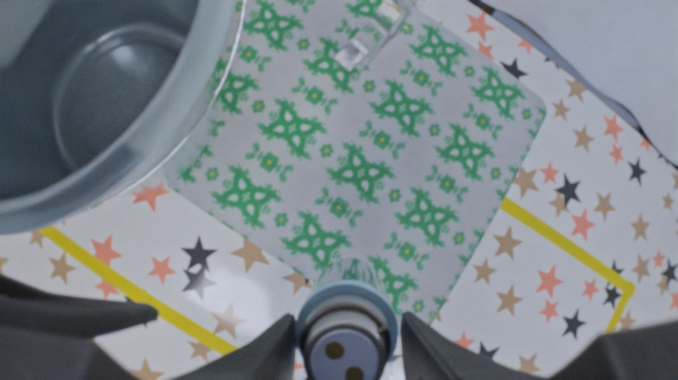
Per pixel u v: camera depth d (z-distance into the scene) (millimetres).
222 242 490
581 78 1203
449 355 93
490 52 547
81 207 221
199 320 480
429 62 532
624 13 413
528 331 524
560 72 559
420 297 507
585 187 549
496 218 530
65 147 469
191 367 474
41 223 215
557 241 538
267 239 493
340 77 517
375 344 117
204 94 351
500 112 538
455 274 514
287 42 513
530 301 527
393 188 514
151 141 225
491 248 526
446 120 528
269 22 513
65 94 474
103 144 473
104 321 88
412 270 509
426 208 516
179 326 476
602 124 561
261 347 102
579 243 542
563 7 482
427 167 520
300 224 498
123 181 229
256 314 488
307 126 508
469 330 515
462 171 525
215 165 492
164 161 344
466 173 526
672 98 484
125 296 471
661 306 554
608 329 538
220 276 487
